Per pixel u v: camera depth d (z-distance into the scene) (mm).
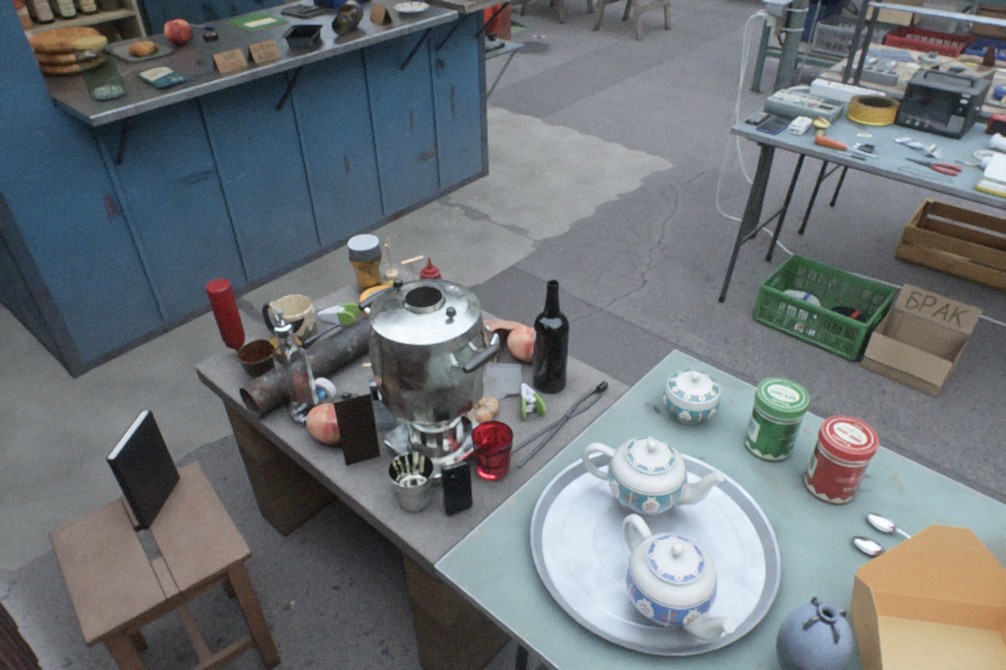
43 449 2335
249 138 2749
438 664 1641
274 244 3031
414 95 3278
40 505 2153
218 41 2642
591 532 1151
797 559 1109
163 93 2208
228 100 2626
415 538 1342
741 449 1291
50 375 2628
